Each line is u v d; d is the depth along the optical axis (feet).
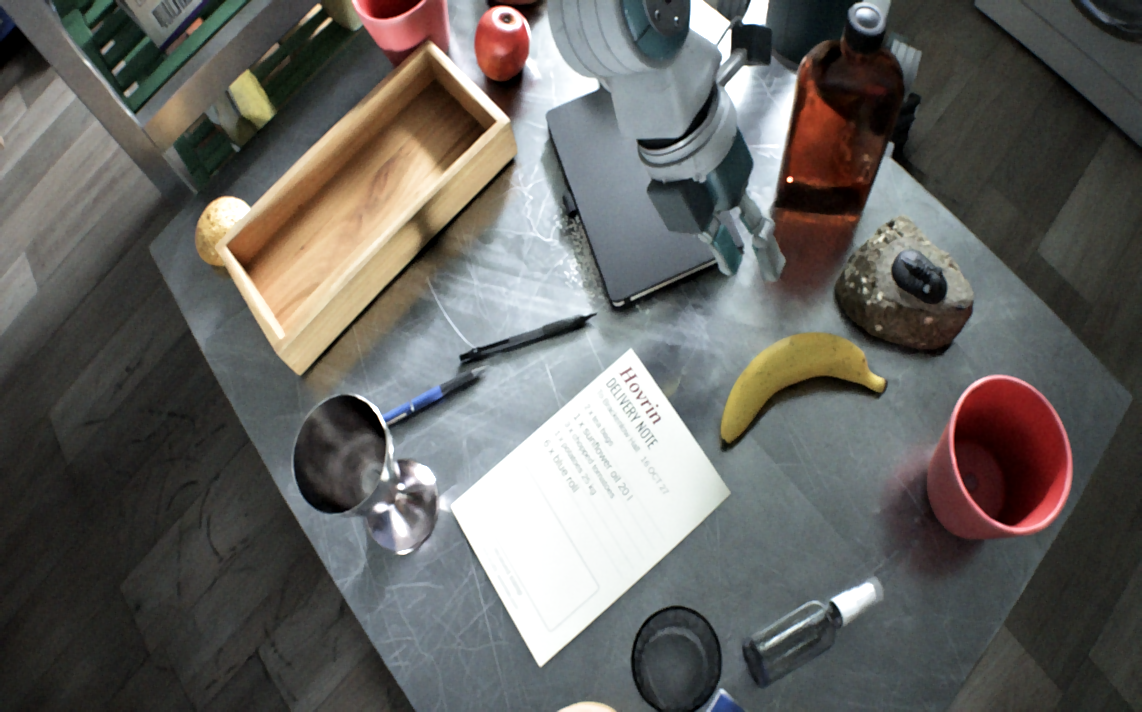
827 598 1.911
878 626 1.864
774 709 1.839
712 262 2.263
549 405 2.213
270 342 2.234
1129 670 4.007
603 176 2.381
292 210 2.531
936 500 1.853
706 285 2.265
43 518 5.571
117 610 5.201
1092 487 4.433
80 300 6.266
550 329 2.265
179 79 2.495
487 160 2.415
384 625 2.067
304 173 2.472
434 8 2.487
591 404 2.187
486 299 2.362
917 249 2.051
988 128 5.449
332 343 2.396
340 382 2.344
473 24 2.772
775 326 2.188
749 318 2.209
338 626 4.932
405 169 2.539
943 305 1.976
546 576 2.040
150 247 2.670
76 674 5.072
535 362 2.266
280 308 2.433
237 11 2.578
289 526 5.226
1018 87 5.536
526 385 2.245
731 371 2.163
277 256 2.507
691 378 2.175
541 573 2.045
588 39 1.313
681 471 2.081
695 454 2.091
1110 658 4.058
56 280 6.406
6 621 5.308
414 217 2.316
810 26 3.732
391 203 2.500
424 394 2.252
